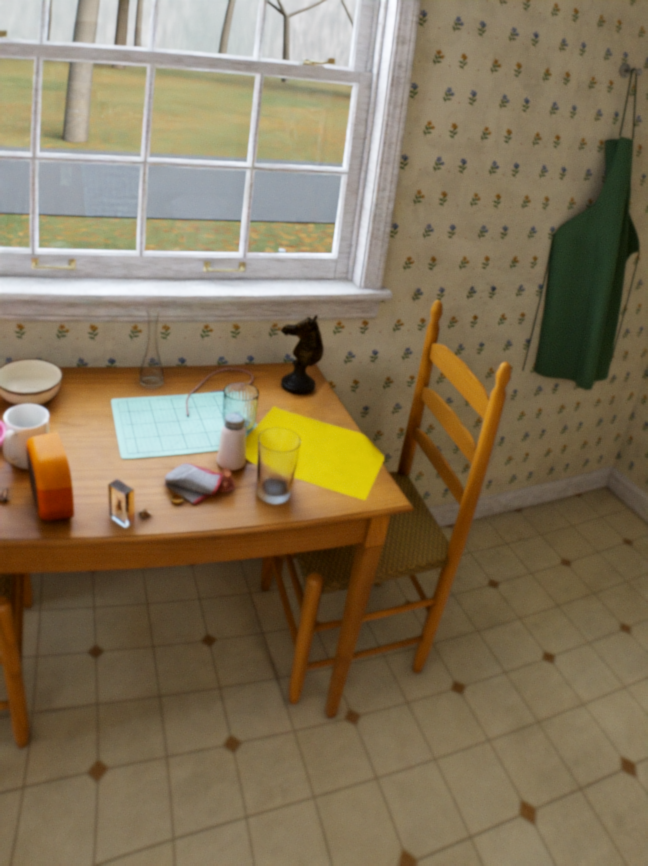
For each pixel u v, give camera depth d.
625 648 1.472
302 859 0.967
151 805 1.021
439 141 1.635
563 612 1.608
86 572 1.612
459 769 1.144
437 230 1.700
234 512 1.012
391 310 1.719
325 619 1.562
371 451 1.237
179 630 1.464
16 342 1.425
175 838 0.976
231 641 1.451
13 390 1.261
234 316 1.569
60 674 1.267
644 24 1.758
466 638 1.514
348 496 1.088
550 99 1.712
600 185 1.848
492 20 1.596
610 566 1.800
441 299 1.762
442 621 1.575
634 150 1.860
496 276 1.803
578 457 2.155
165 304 1.503
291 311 1.611
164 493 1.036
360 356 1.726
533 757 1.175
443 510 1.984
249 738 1.181
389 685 1.353
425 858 0.985
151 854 0.950
